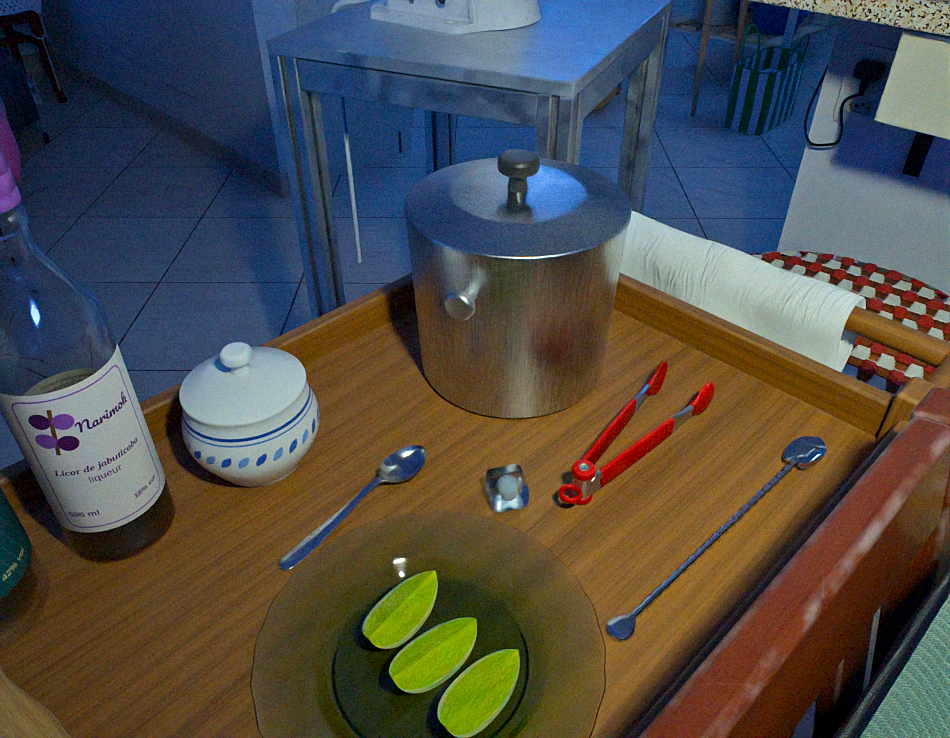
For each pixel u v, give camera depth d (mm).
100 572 476
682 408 595
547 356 546
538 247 494
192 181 2800
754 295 674
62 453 419
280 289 2200
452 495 525
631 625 438
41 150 3048
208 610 453
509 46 870
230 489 531
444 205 534
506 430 577
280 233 2472
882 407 553
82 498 441
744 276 679
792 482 532
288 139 969
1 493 418
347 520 508
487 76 801
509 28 926
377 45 877
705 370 633
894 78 852
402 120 2936
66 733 378
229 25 2452
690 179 2780
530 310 516
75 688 415
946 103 825
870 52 1116
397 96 865
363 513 512
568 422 583
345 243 2416
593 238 504
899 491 366
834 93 1187
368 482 535
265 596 461
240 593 463
